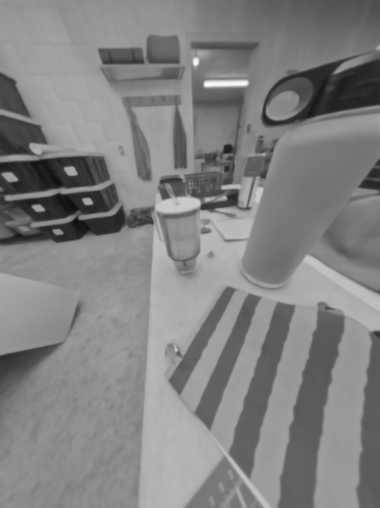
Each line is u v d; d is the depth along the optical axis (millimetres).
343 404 102
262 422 113
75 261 1537
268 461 101
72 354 781
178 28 1442
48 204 1582
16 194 1470
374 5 1606
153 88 1675
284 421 110
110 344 809
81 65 1466
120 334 852
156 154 2111
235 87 3491
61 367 734
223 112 4456
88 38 1374
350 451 91
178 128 1902
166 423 122
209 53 2227
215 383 135
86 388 658
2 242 1928
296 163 123
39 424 576
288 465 98
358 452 89
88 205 1727
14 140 1285
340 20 1627
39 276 1369
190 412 126
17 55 1357
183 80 1682
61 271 1408
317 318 129
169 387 141
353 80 92
